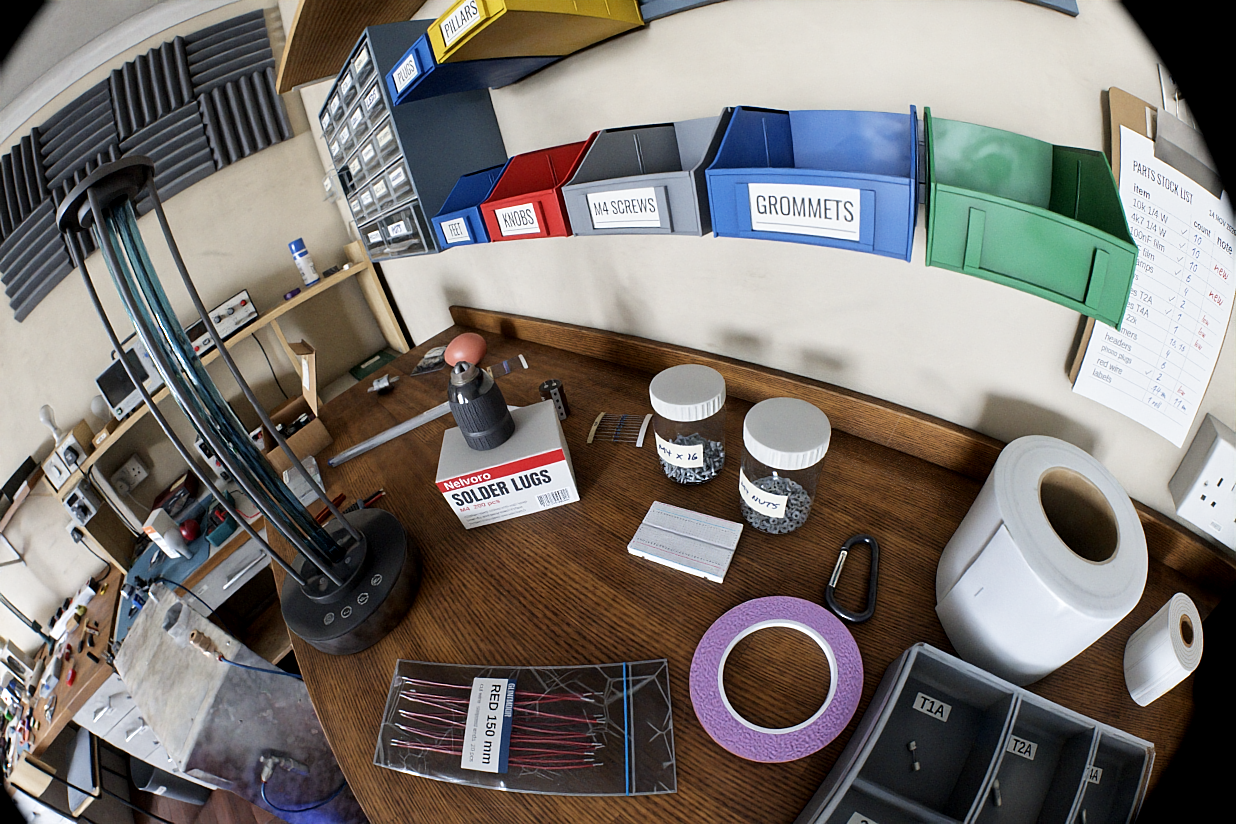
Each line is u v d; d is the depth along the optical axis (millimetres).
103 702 348
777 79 221
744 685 212
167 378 163
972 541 172
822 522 293
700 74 259
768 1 174
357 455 542
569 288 573
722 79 251
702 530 311
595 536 343
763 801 147
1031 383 193
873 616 217
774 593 258
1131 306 80
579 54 313
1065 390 166
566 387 554
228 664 339
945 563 206
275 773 331
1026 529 126
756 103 248
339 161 564
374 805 172
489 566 340
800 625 227
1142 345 79
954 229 104
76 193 73
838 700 178
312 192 1038
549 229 281
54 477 437
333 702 243
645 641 256
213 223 826
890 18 124
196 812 514
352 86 408
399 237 570
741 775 165
